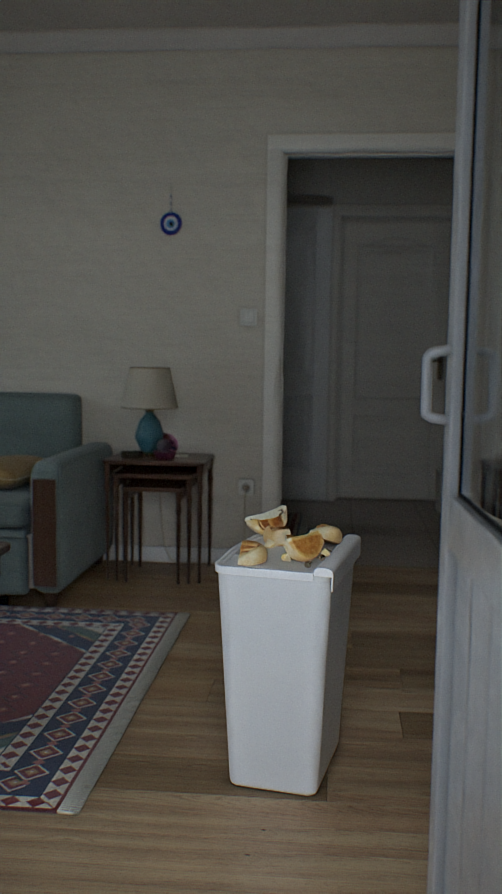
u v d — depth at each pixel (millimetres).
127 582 4132
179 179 4338
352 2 3865
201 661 3088
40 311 4473
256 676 2136
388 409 6503
